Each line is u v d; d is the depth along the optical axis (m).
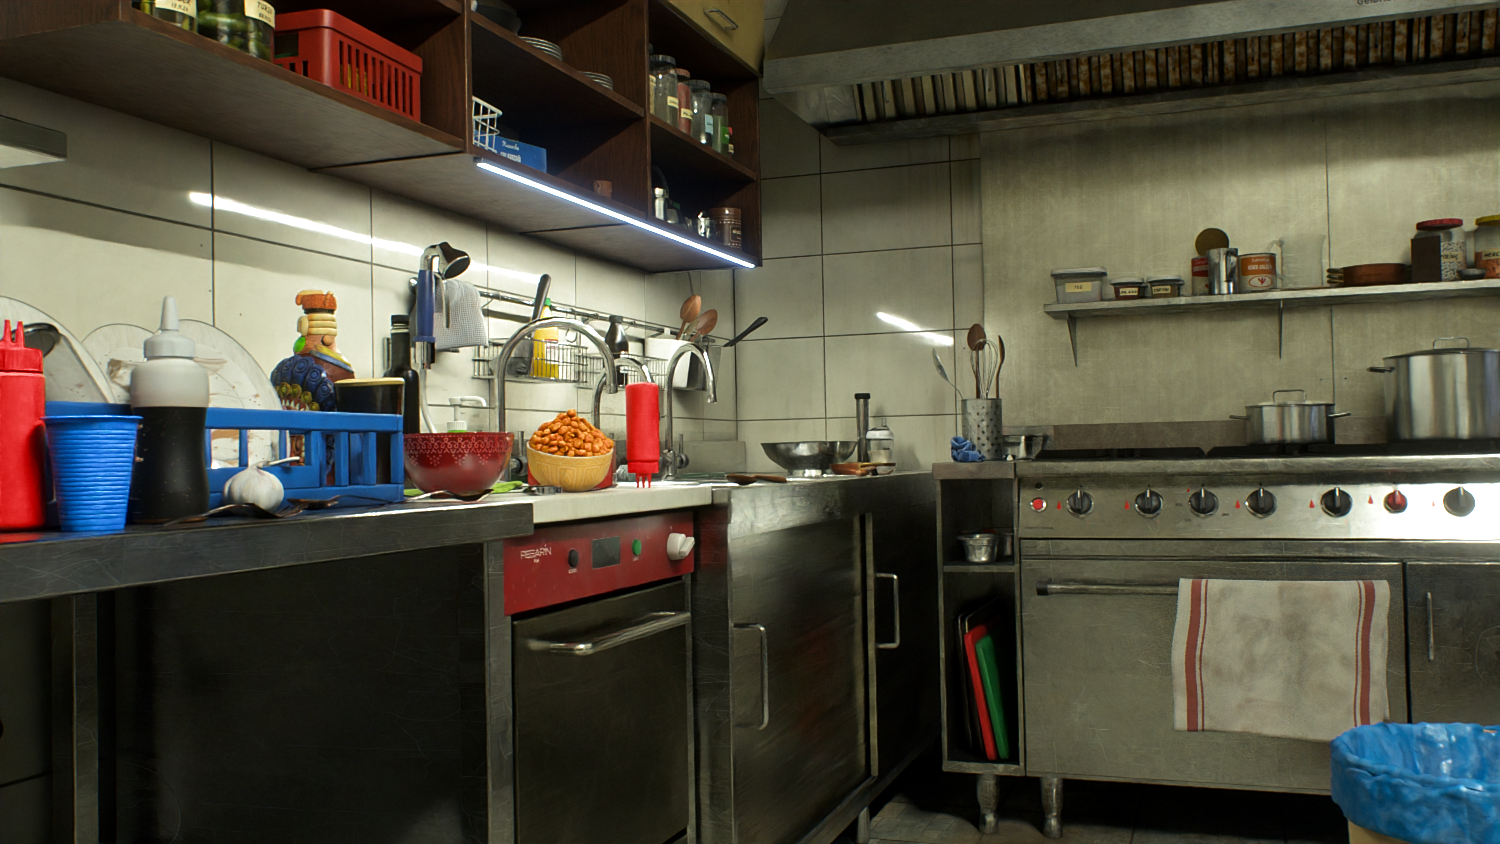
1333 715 2.751
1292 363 3.599
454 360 2.644
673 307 3.704
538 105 2.688
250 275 2.096
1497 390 3.108
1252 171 3.642
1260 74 3.548
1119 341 3.756
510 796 1.563
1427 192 3.493
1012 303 3.861
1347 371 3.552
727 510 2.100
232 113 1.872
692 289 3.724
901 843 3.081
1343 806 1.631
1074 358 3.761
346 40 1.928
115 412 1.096
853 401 4.027
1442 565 2.763
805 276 4.086
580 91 2.592
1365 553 2.815
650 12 2.941
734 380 4.148
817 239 4.075
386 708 1.598
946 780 3.663
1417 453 2.845
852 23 3.422
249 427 1.253
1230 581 2.842
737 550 2.225
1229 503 2.931
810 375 4.075
